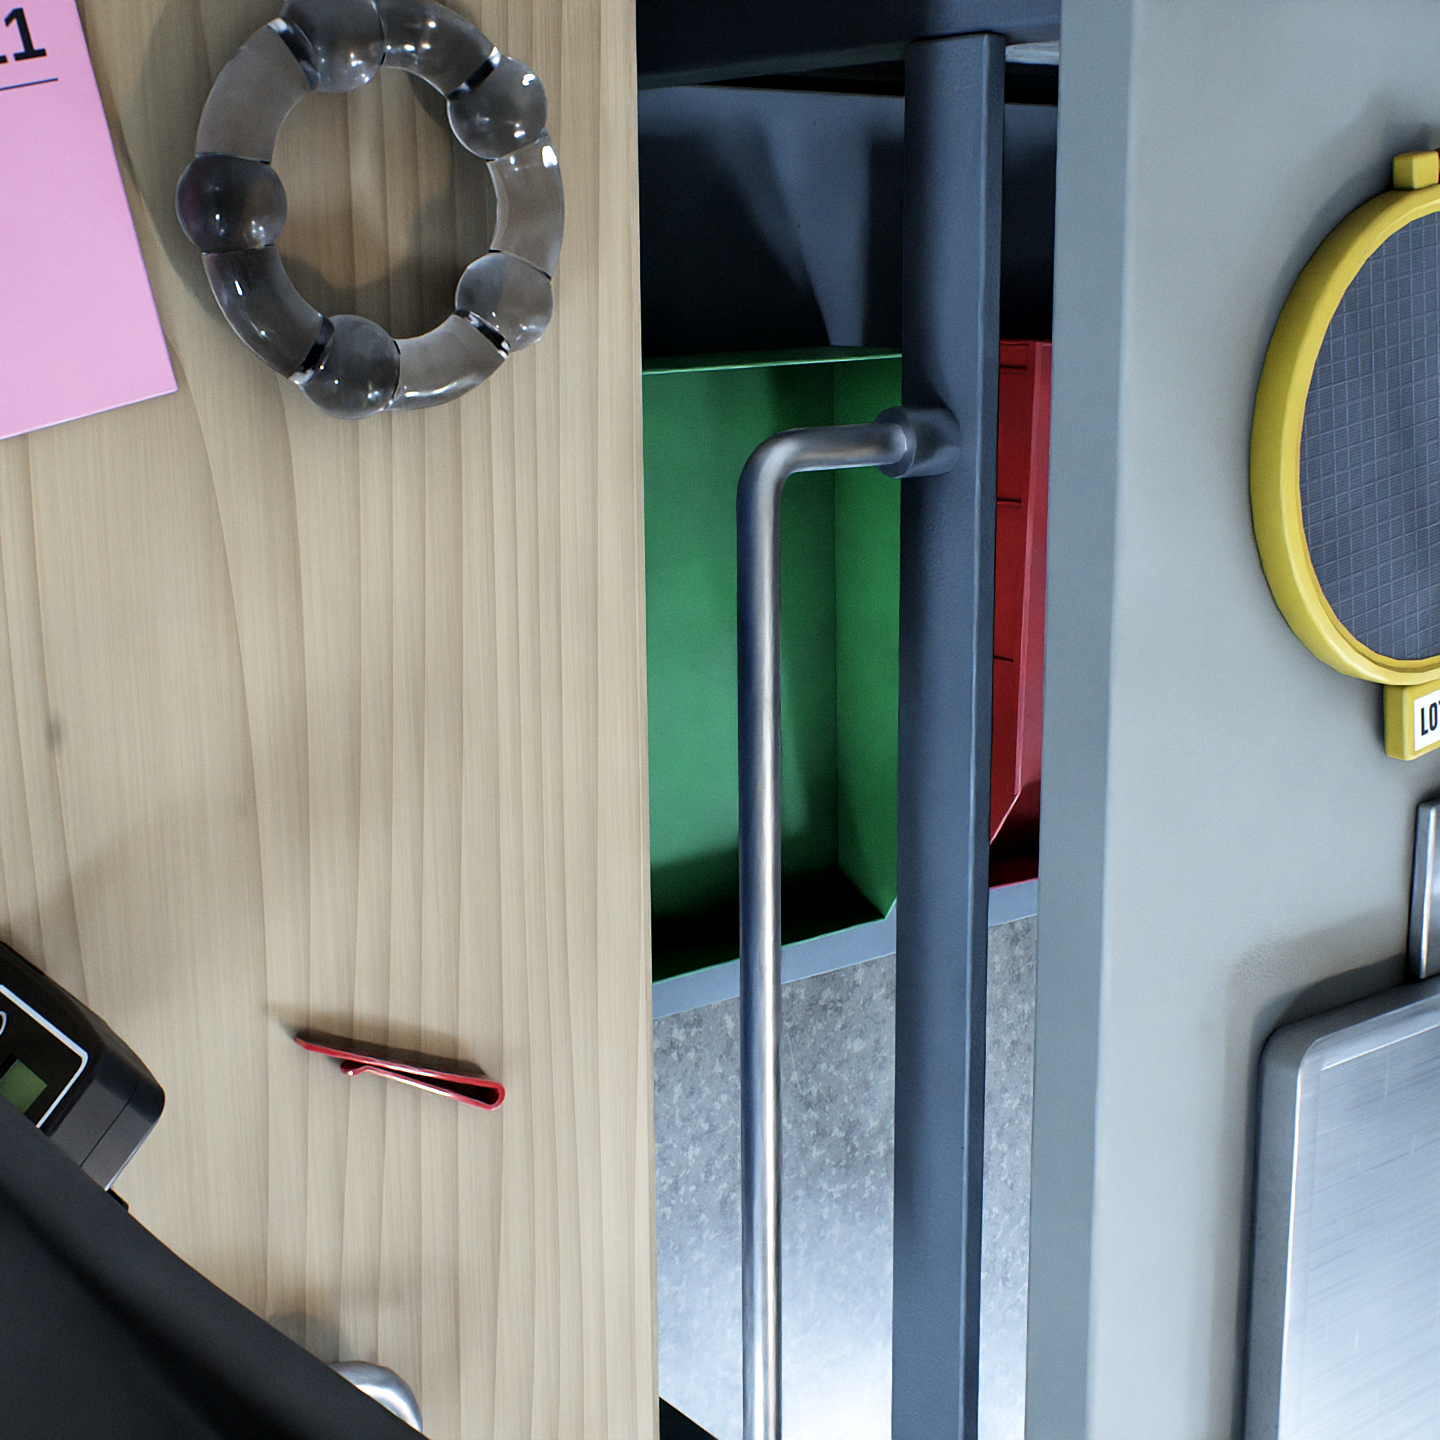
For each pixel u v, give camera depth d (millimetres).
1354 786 714
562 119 433
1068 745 649
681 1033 1720
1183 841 662
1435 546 697
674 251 1333
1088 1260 674
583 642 459
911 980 753
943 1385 771
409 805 439
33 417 374
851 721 1468
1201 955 678
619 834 474
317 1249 443
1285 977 708
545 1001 469
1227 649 660
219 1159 425
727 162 1347
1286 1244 703
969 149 673
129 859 402
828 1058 1829
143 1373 91
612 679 465
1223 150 619
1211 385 634
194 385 394
